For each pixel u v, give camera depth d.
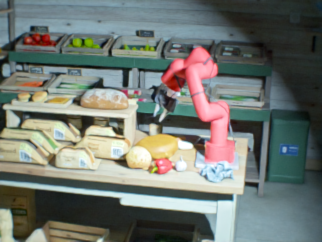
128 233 3.262
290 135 4.673
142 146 2.866
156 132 3.233
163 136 2.943
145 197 2.767
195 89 2.756
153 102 4.447
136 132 3.332
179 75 2.959
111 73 5.198
